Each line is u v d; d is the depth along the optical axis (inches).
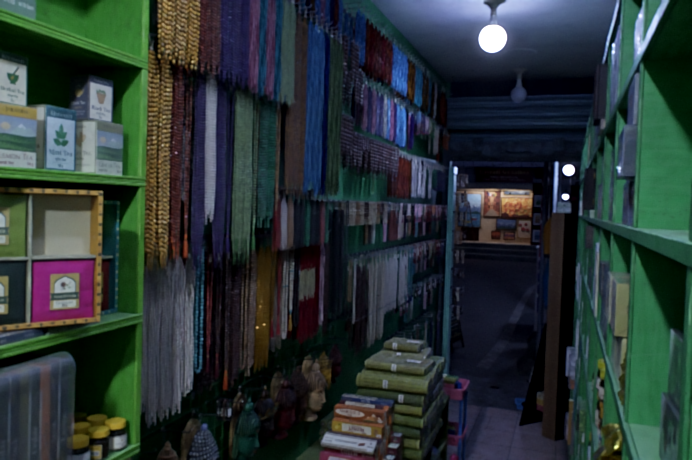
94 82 55.33
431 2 146.40
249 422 89.68
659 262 34.84
